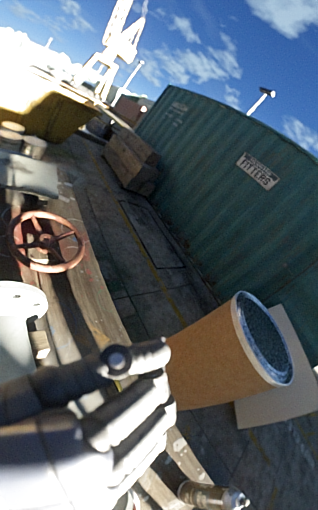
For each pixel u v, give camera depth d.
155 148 3.666
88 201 2.280
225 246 2.590
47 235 0.500
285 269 1.994
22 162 0.663
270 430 1.314
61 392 0.057
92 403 0.322
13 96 1.745
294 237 1.942
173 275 2.353
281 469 0.933
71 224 0.581
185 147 3.116
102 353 0.074
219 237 2.654
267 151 2.130
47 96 2.042
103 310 0.532
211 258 2.735
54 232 0.609
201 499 0.185
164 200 3.391
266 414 1.027
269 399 1.111
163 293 1.976
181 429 0.969
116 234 2.183
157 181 3.552
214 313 0.934
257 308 0.957
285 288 1.910
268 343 0.747
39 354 0.294
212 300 2.537
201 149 2.896
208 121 2.789
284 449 1.163
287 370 0.688
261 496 0.652
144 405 0.067
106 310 0.539
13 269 0.418
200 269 2.865
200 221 2.868
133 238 2.361
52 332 0.386
